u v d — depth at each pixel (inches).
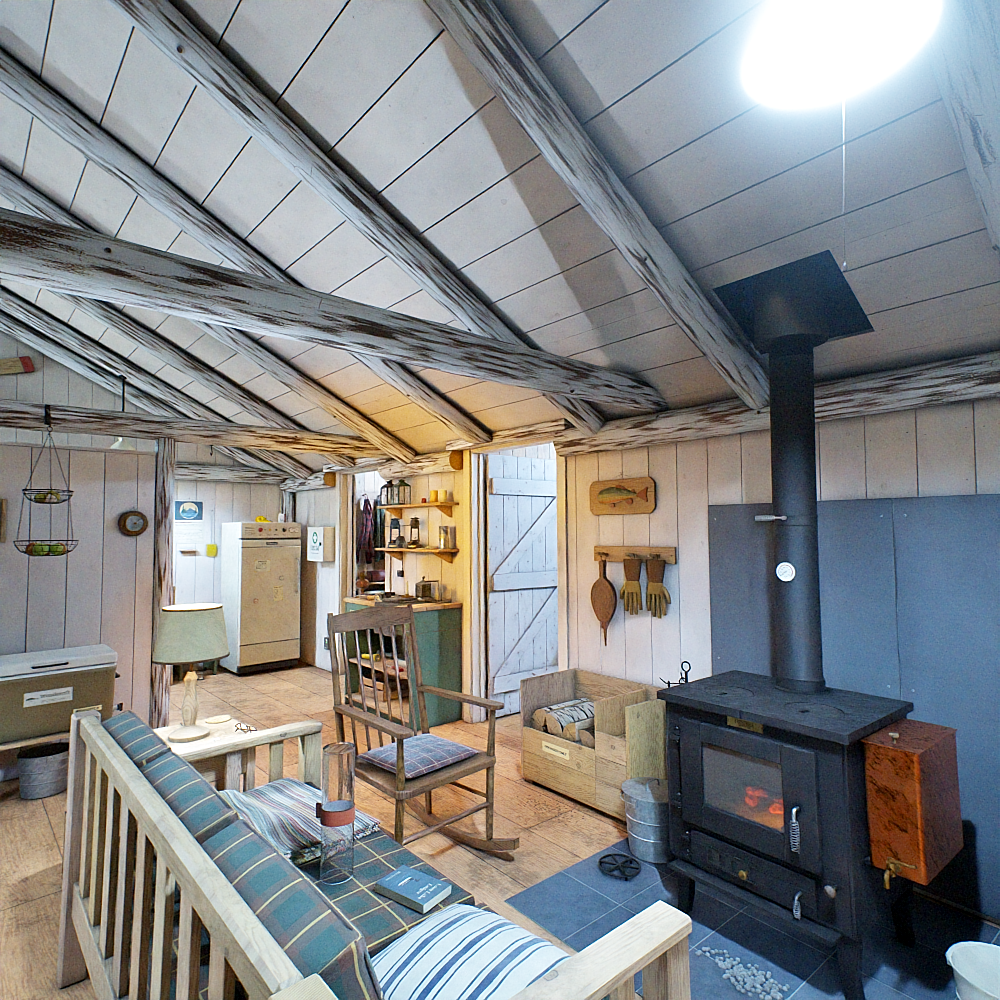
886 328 93.74
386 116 90.60
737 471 120.01
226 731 101.22
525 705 138.34
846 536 104.18
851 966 74.55
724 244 89.92
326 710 193.87
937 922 90.15
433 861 105.10
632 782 110.85
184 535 252.65
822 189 78.19
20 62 107.97
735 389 109.23
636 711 117.74
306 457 247.04
